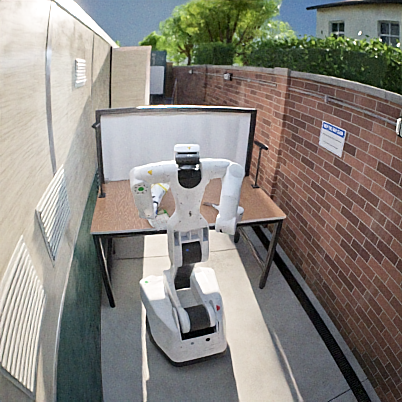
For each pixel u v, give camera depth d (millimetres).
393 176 1273
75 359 981
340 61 2085
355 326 1560
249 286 2264
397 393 927
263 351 1652
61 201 1185
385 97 1210
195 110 2071
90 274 1750
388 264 1315
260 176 3206
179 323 1478
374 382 1192
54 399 585
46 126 967
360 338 1477
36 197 867
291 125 2414
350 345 1572
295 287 2248
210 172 1289
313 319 1899
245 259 2596
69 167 1395
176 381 1415
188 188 1290
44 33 743
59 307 965
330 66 2257
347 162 1705
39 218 878
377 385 1150
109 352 1555
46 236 934
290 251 2588
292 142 2434
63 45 1034
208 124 2213
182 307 1619
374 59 1634
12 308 528
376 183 1430
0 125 548
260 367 1527
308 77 1975
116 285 2164
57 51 962
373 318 1385
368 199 1516
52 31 824
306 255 2301
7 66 520
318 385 1330
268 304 2073
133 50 3142
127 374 1417
